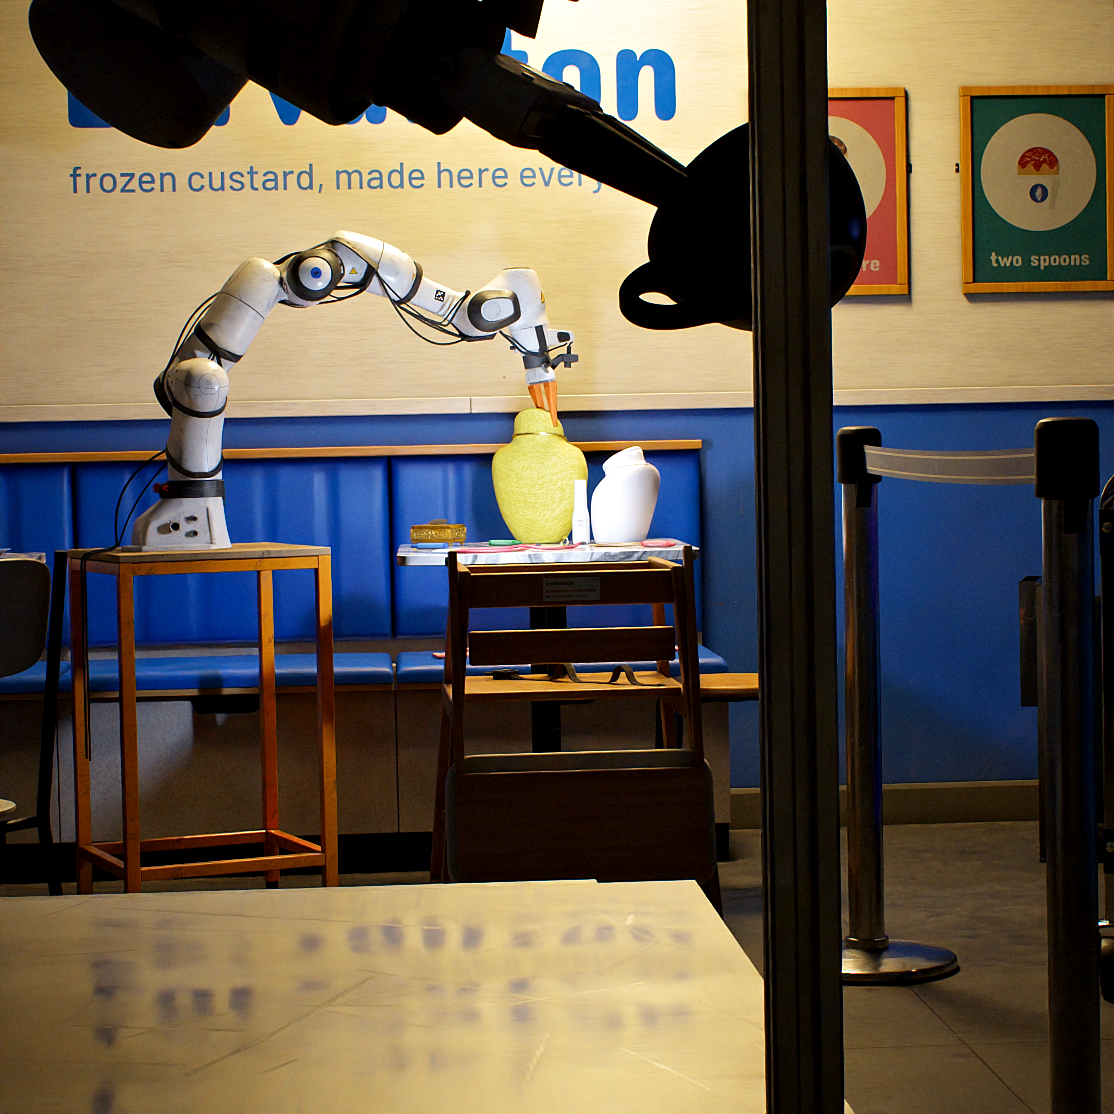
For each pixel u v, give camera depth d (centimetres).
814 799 75.0
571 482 566.7
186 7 114.2
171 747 593.4
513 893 138.4
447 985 115.1
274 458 640.7
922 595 655.5
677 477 641.9
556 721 553.9
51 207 637.6
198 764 594.0
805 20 74.0
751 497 651.7
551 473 566.6
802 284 74.7
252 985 116.0
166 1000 113.2
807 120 74.1
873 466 462.6
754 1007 109.4
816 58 74.1
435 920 131.0
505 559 524.2
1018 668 657.9
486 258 645.1
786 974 75.1
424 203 643.5
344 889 142.6
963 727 657.5
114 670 594.9
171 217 639.6
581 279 646.8
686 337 649.1
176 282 640.3
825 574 74.7
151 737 593.0
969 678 657.2
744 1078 97.3
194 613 635.3
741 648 653.0
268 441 643.3
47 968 120.8
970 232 651.2
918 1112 376.3
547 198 645.5
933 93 650.8
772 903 75.0
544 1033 105.4
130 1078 99.2
